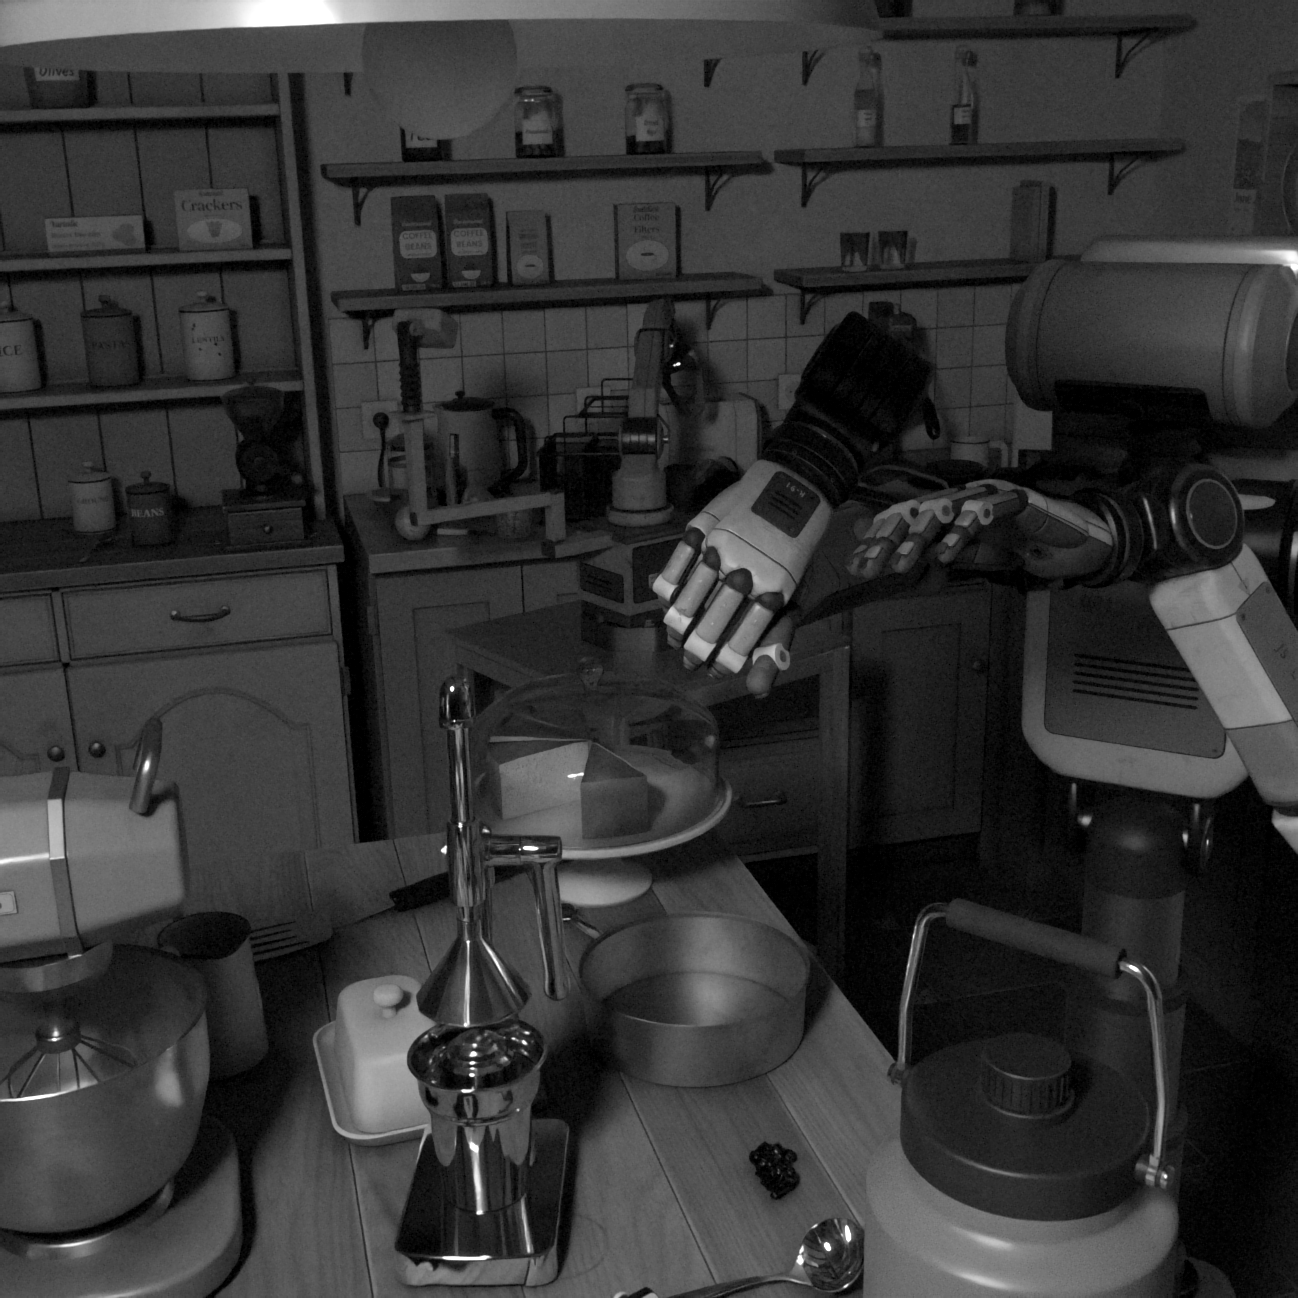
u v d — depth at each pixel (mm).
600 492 3348
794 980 1448
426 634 3302
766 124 3761
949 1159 763
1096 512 1030
